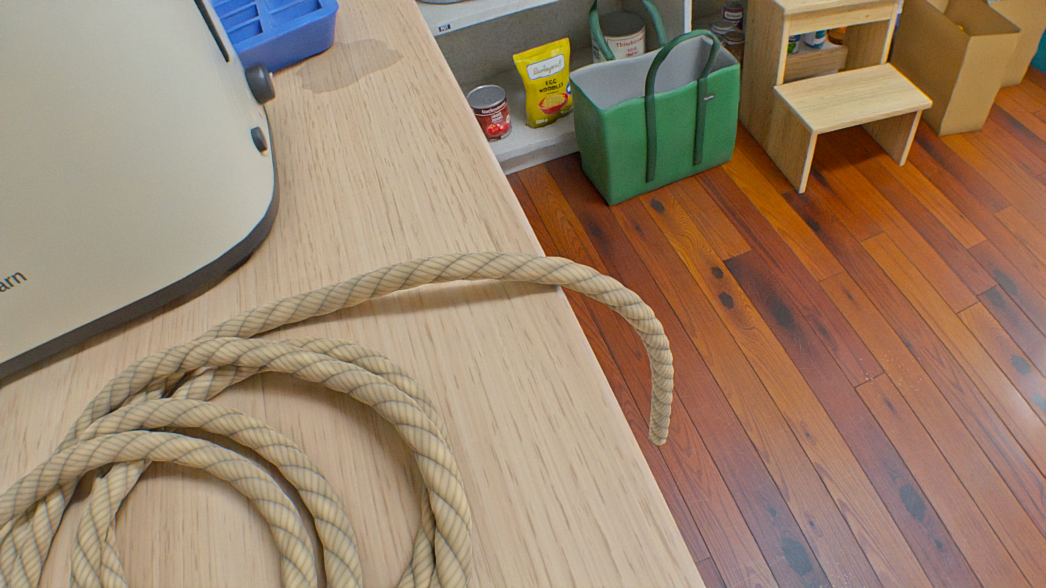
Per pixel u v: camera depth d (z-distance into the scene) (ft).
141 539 0.689
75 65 0.634
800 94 4.524
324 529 0.625
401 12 1.458
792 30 4.271
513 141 5.313
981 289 3.932
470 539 0.596
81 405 0.843
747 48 4.911
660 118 4.534
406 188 1.017
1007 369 3.508
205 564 0.658
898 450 3.372
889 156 4.931
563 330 0.789
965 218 4.360
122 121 0.708
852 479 3.333
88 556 0.610
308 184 1.074
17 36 0.576
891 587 2.890
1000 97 5.209
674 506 3.469
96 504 0.655
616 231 4.902
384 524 0.663
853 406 3.620
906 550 2.993
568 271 0.814
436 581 0.568
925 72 4.908
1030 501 2.958
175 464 0.753
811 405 3.689
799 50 5.576
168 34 0.723
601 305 4.475
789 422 3.650
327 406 0.775
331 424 0.757
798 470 3.446
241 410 0.792
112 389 0.767
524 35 5.826
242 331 0.846
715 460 3.598
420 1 4.532
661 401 1.079
